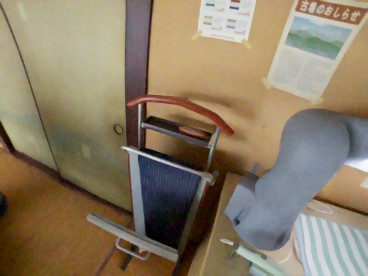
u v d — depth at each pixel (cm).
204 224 118.9
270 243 54.0
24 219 123.5
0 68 113.9
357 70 50.2
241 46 59.0
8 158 169.2
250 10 52.0
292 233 61.6
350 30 45.9
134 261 116.5
